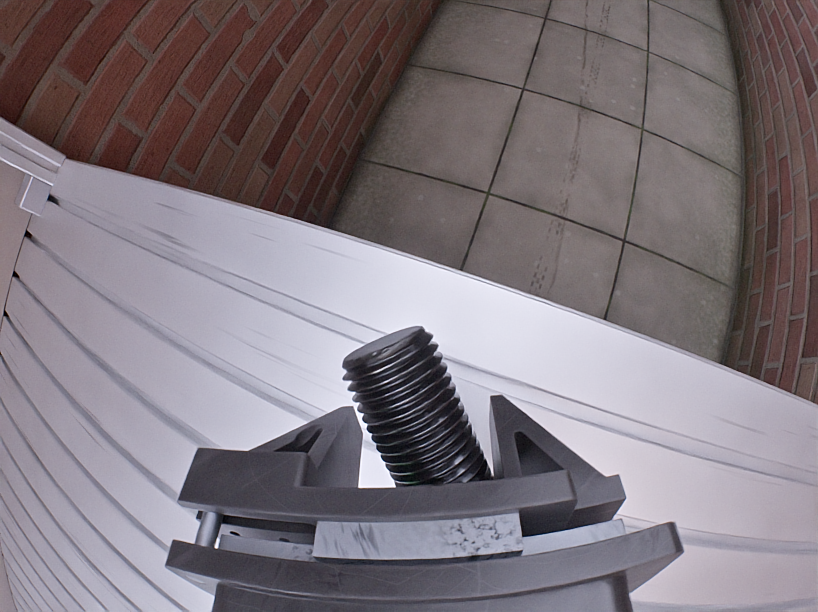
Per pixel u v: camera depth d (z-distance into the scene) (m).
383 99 1.269
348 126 1.124
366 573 0.058
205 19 0.488
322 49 0.838
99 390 0.250
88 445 0.245
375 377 0.109
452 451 0.110
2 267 0.292
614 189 1.116
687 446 0.189
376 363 0.108
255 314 0.235
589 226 1.111
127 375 0.246
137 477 0.231
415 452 0.110
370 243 0.243
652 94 1.148
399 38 1.180
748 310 0.894
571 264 1.101
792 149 0.717
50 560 0.237
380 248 0.230
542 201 1.148
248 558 0.060
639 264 1.065
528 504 0.066
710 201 1.051
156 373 0.242
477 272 1.143
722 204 1.041
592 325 0.202
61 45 0.275
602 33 1.225
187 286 0.248
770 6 0.699
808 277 0.617
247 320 0.235
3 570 0.248
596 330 0.201
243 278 0.242
